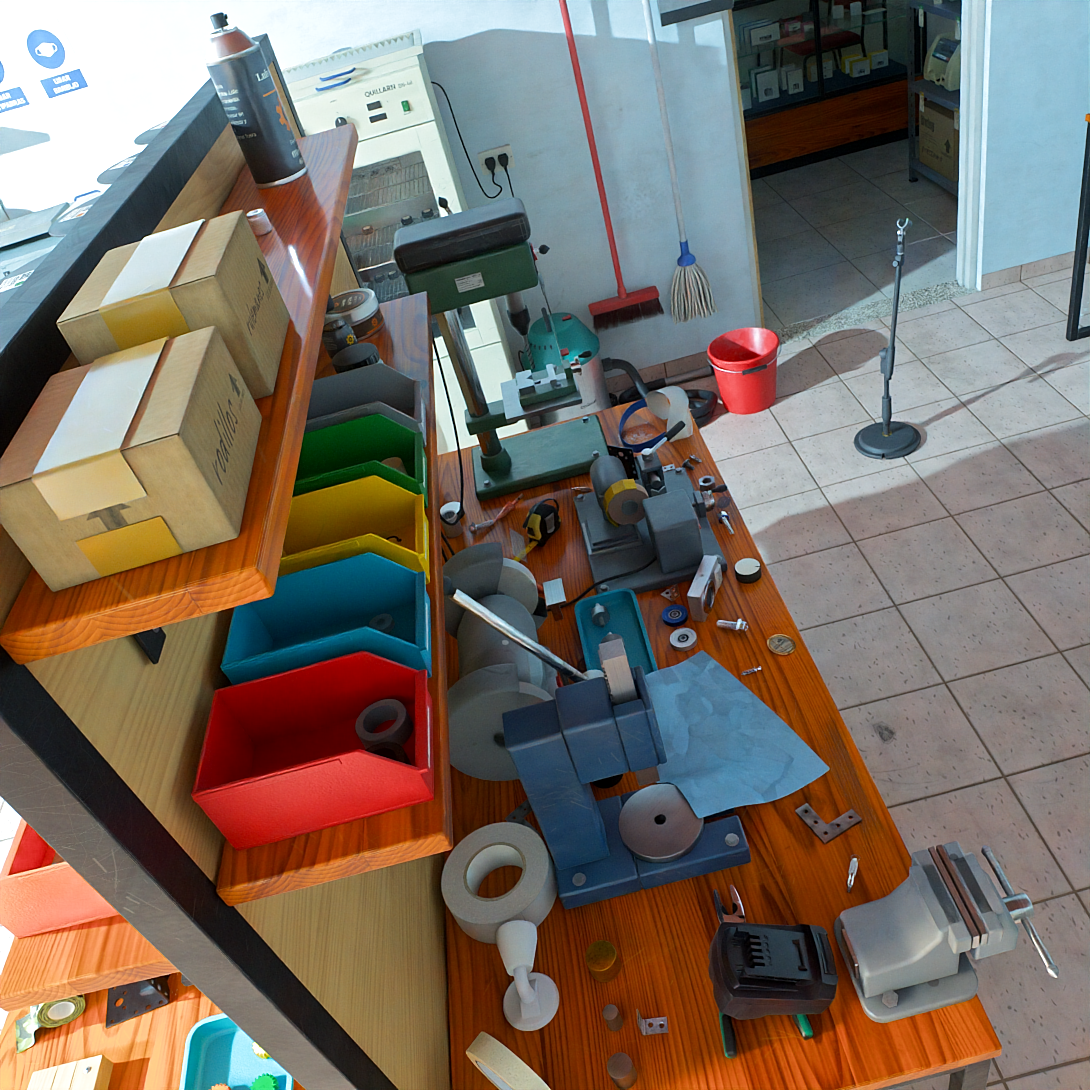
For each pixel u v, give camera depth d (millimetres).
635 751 1054
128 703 607
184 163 987
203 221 693
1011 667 2298
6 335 586
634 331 3642
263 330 656
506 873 1244
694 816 1192
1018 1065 1625
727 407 3471
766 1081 977
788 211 4822
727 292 3599
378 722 723
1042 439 2946
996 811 2014
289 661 726
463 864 1211
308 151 1186
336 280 1631
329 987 801
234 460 532
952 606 2495
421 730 668
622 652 992
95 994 1180
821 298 4006
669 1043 1030
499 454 1960
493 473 1968
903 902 1003
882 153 5166
